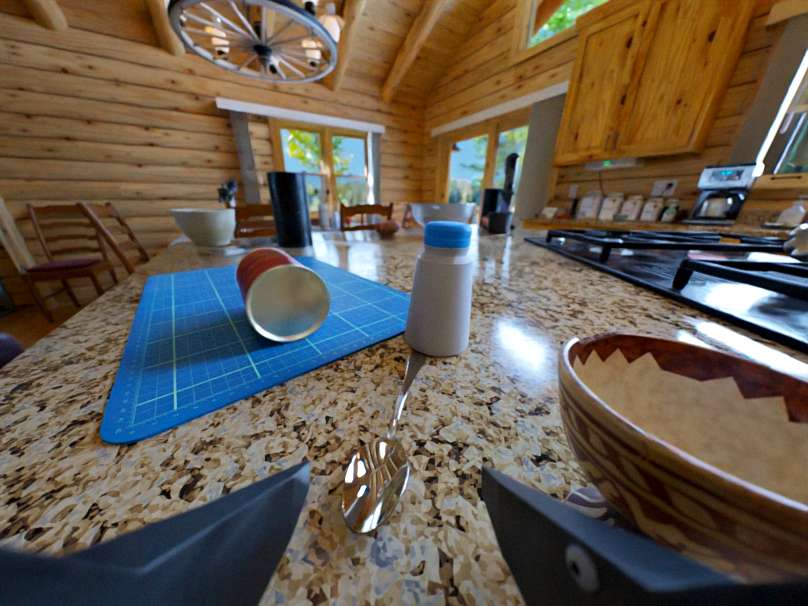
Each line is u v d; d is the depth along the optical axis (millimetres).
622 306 326
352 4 2484
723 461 84
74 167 2443
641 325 275
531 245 805
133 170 2655
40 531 100
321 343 234
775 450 76
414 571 90
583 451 76
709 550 56
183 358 210
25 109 2199
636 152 1901
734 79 1658
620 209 2196
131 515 106
